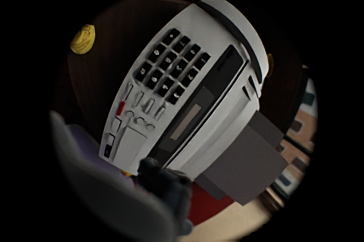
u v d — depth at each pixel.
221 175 0.206
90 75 0.110
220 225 0.337
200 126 0.141
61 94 0.384
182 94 0.113
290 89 0.262
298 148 0.254
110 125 0.109
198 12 0.074
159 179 0.052
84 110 0.130
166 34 0.083
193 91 0.115
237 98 0.153
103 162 0.189
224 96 0.129
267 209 0.309
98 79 0.122
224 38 0.093
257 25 0.280
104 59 0.111
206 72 0.108
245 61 0.112
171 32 0.081
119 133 0.115
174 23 0.078
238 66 0.113
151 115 0.115
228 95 0.130
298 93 0.239
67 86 0.404
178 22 0.078
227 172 0.200
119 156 0.125
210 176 0.218
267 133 0.171
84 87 0.112
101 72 0.119
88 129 0.307
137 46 0.127
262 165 0.161
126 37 0.109
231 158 0.203
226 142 0.194
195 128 0.137
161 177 0.053
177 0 0.225
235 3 0.293
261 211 0.321
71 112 0.520
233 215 0.386
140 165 0.062
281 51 0.233
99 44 0.091
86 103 0.127
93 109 0.141
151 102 0.107
